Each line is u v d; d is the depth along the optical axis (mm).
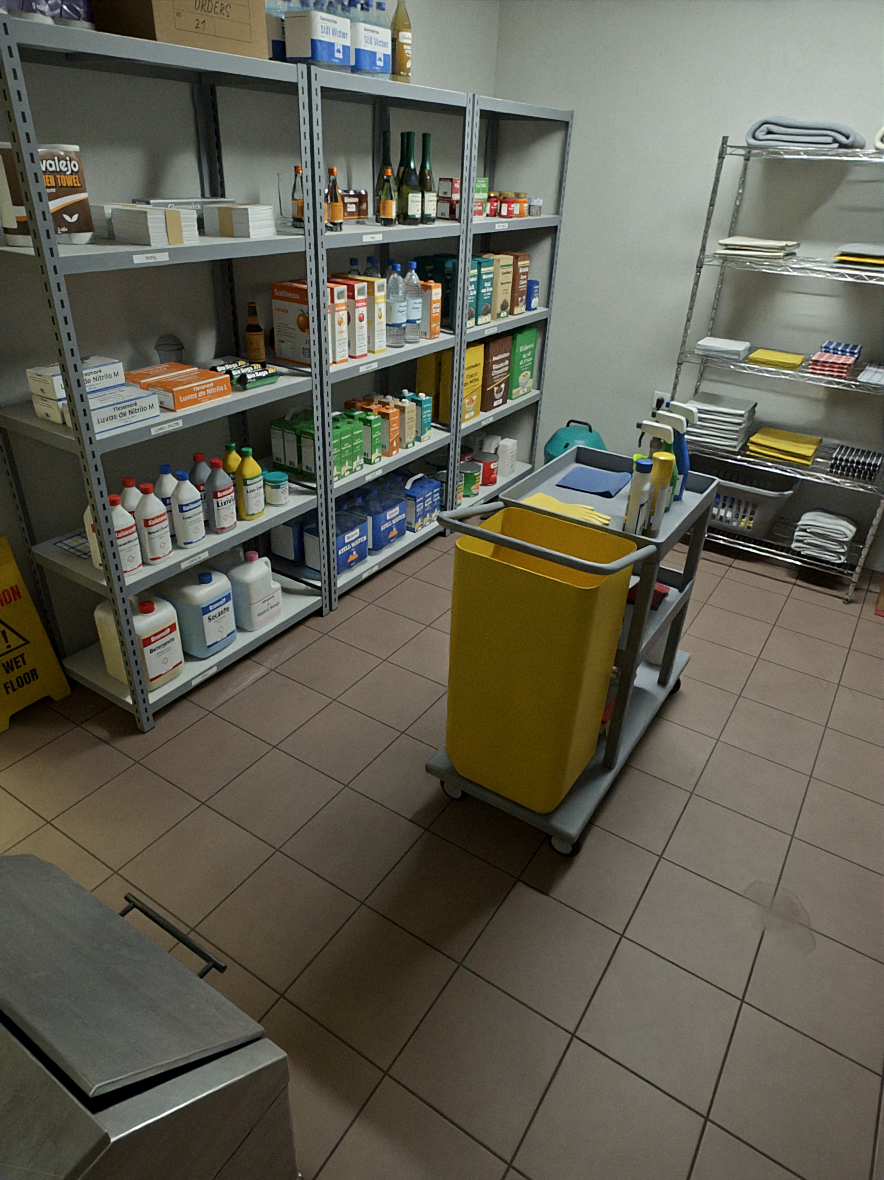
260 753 2399
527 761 1914
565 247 3876
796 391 3560
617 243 3728
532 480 2155
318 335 2586
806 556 3797
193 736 2455
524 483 2114
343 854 2069
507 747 1933
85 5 1777
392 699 2664
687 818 2236
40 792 2218
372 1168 1433
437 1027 1670
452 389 3466
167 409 2222
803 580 3572
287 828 2140
